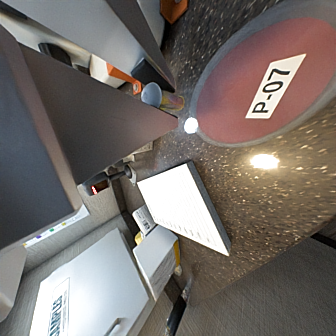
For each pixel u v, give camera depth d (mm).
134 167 320
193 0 81
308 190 66
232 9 66
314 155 60
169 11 92
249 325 289
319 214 65
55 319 251
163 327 289
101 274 335
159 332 282
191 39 91
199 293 246
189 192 133
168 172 156
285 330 279
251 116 67
